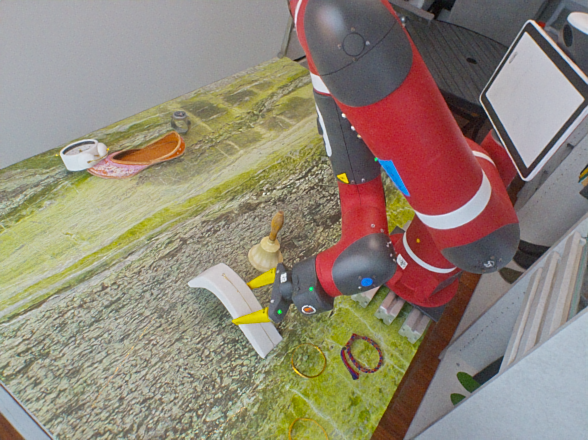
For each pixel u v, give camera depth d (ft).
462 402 3.853
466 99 6.411
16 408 3.713
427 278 3.161
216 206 3.588
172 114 4.294
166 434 2.340
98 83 3.582
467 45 8.068
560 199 7.254
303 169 4.216
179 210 3.457
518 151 2.345
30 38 2.907
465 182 1.792
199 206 3.540
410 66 1.500
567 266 3.722
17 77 2.987
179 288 2.973
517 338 3.730
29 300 2.655
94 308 2.724
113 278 2.900
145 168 3.684
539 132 2.211
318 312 2.462
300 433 2.518
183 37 4.088
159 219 3.343
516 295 4.830
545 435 3.469
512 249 2.134
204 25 4.230
